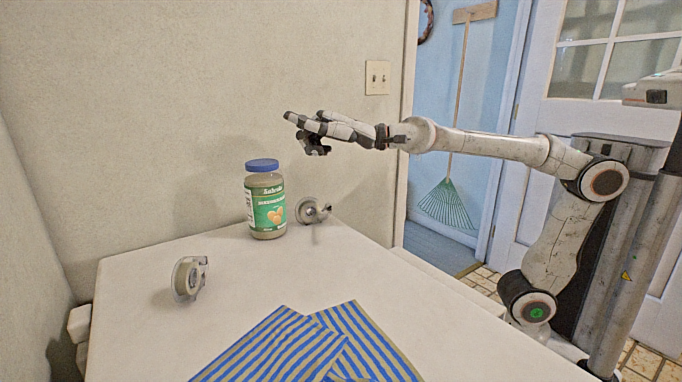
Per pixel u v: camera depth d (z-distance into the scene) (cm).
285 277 58.6
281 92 88.4
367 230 126.5
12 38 56.0
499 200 194.1
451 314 48.9
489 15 185.1
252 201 68.9
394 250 69.2
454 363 40.4
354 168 112.8
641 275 66.0
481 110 203.8
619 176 63.8
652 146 67.2
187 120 76.4
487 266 208.3
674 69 56.8
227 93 80.0
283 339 43.5
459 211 235.1
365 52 101.2
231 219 90.5
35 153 62.0
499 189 192.6
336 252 67.1
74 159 65.9
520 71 168.5
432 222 258.5
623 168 63.8
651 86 56.2
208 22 73.0
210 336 45.0
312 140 74.0
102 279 58.4
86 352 52.1
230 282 57.2
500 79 189.5
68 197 67.1
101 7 61.6
